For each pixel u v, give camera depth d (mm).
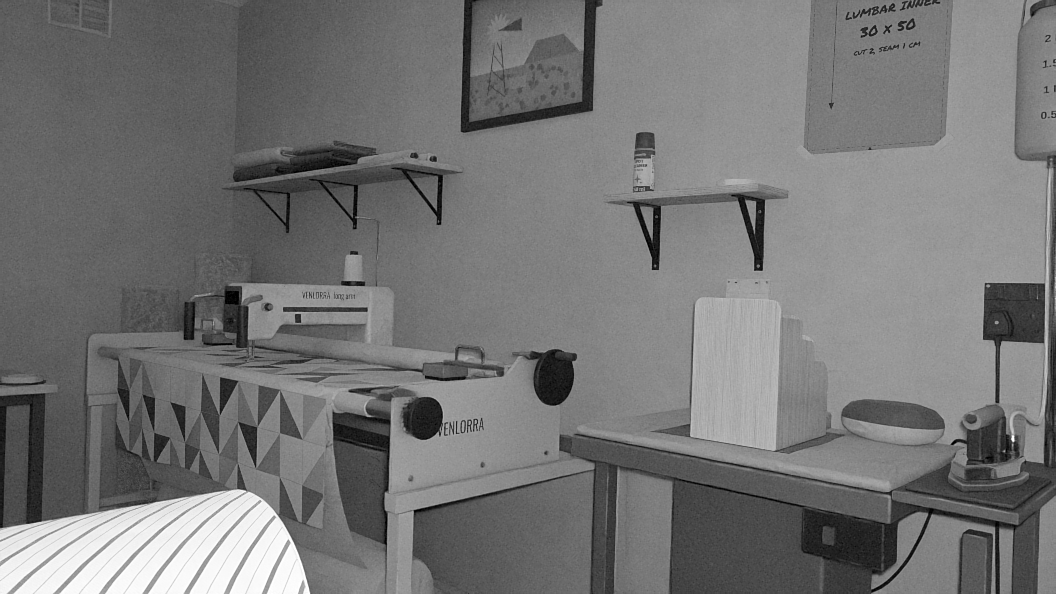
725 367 1582
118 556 429
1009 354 1638
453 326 2826
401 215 3046
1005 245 1647
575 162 2452
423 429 1655
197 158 3858
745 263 2051
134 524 457
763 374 1530
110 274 3583
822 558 1520
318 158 3028
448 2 2881
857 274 1854
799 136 1958
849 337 1864
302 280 3527
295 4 3616
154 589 424
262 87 3810
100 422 2951
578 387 2426
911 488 1284
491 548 2671
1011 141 1643
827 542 1360
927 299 1748
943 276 1727
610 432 1693
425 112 2959
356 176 2988
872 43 1840
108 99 3561
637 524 2266
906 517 1769
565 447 2290
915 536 1756
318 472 1876
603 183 2375
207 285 3468
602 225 2375
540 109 2531
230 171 3980
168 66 3748
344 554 1975
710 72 2133
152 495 3060
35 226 3364
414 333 2977
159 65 3719
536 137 2568
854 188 1863
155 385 2535
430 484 1737
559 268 2488
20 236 3325
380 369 2313
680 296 2183
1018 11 1640
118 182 3599
